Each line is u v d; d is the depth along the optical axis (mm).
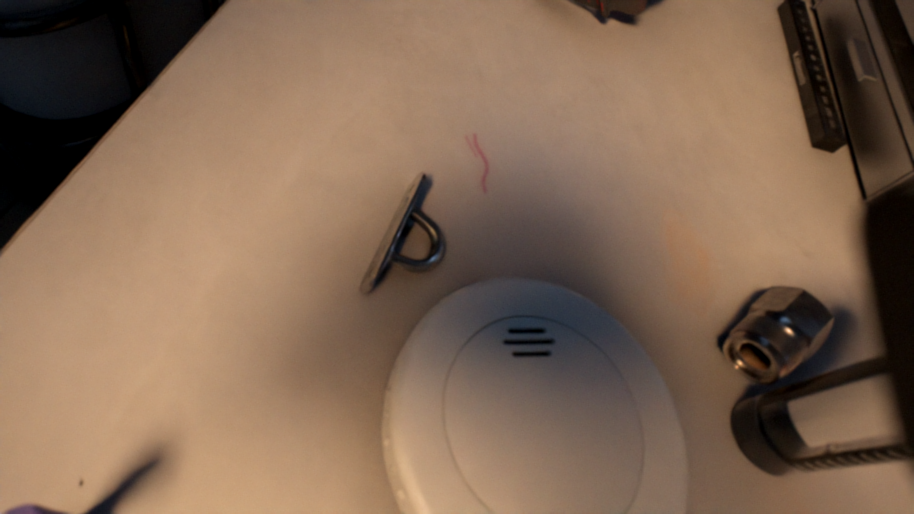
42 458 187
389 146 286
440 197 272
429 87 314
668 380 236
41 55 670
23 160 851
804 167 323
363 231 255
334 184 267
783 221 297
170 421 199
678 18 390
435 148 289
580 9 378
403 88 310
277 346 220
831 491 220
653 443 184
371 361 222
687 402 232
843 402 183
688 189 300
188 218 245
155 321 218
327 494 193
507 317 203
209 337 218
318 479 195
